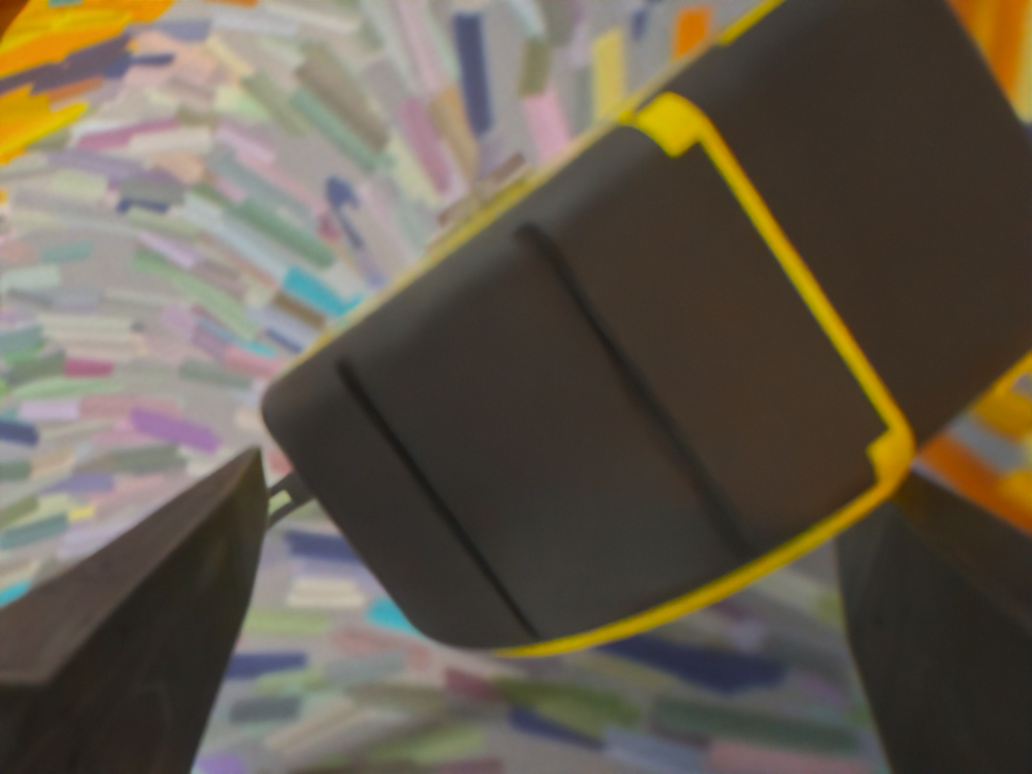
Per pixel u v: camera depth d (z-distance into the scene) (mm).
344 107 259
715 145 76
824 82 77
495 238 80
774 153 77
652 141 76
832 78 78
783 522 81
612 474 83
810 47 77
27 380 306
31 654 88
